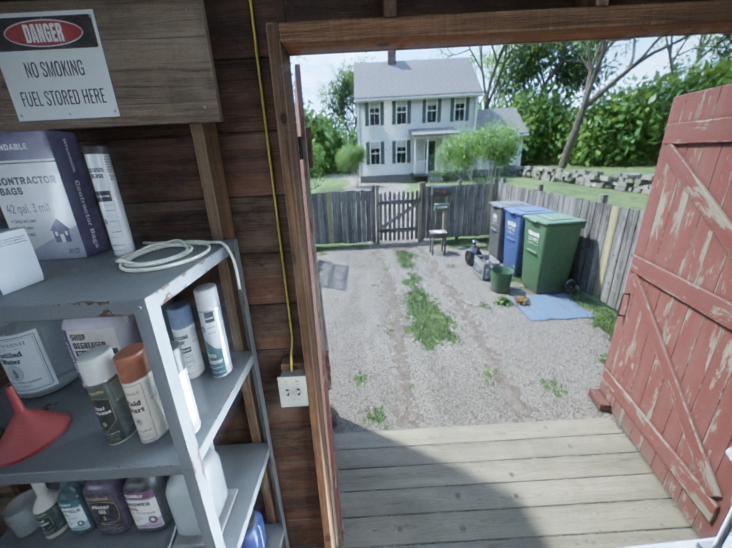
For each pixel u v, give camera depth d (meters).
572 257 4.420
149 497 0.826
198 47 0.719
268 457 1.096
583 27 0.742
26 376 0.813
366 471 2.157
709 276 1.684
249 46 0.811
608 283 4.064
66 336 0.807
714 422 1.627
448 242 7.481
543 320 3.920
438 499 1.960
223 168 0.904
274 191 0.922
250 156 0.899
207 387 0.845
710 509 1.613
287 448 1.260
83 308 0.516
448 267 5.867
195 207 0.942
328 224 7.491
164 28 0.706
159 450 0.665
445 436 2.390
